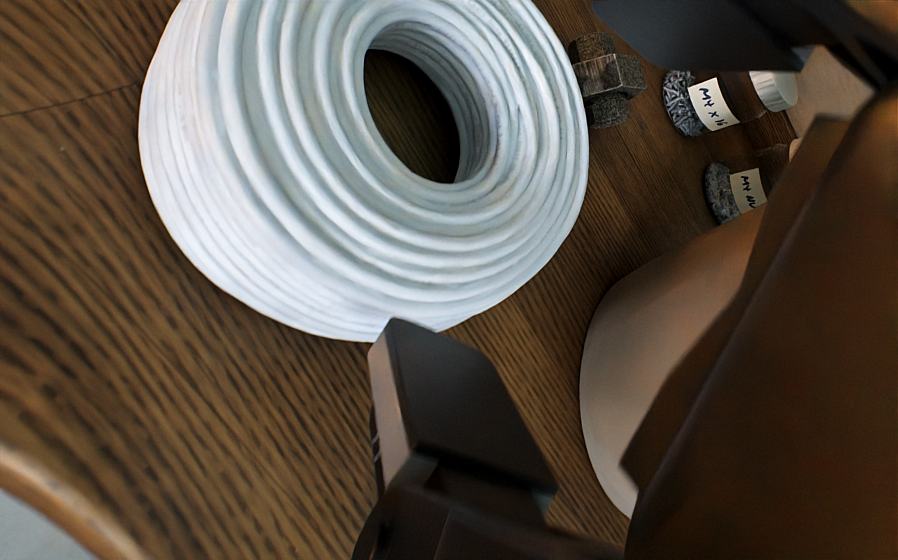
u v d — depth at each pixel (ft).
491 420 0.261
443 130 0.904
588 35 1.129
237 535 0.561
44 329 0.502
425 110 0.887
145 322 0.545
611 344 0.940
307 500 0.612
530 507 0.219
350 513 0.642
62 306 0.511
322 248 0.524
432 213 0.622
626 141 1.343
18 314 0.496
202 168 0.506
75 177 0.537
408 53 0.807
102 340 0.522
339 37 0.601
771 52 0.259
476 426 0.246
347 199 0.547
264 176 0.497
